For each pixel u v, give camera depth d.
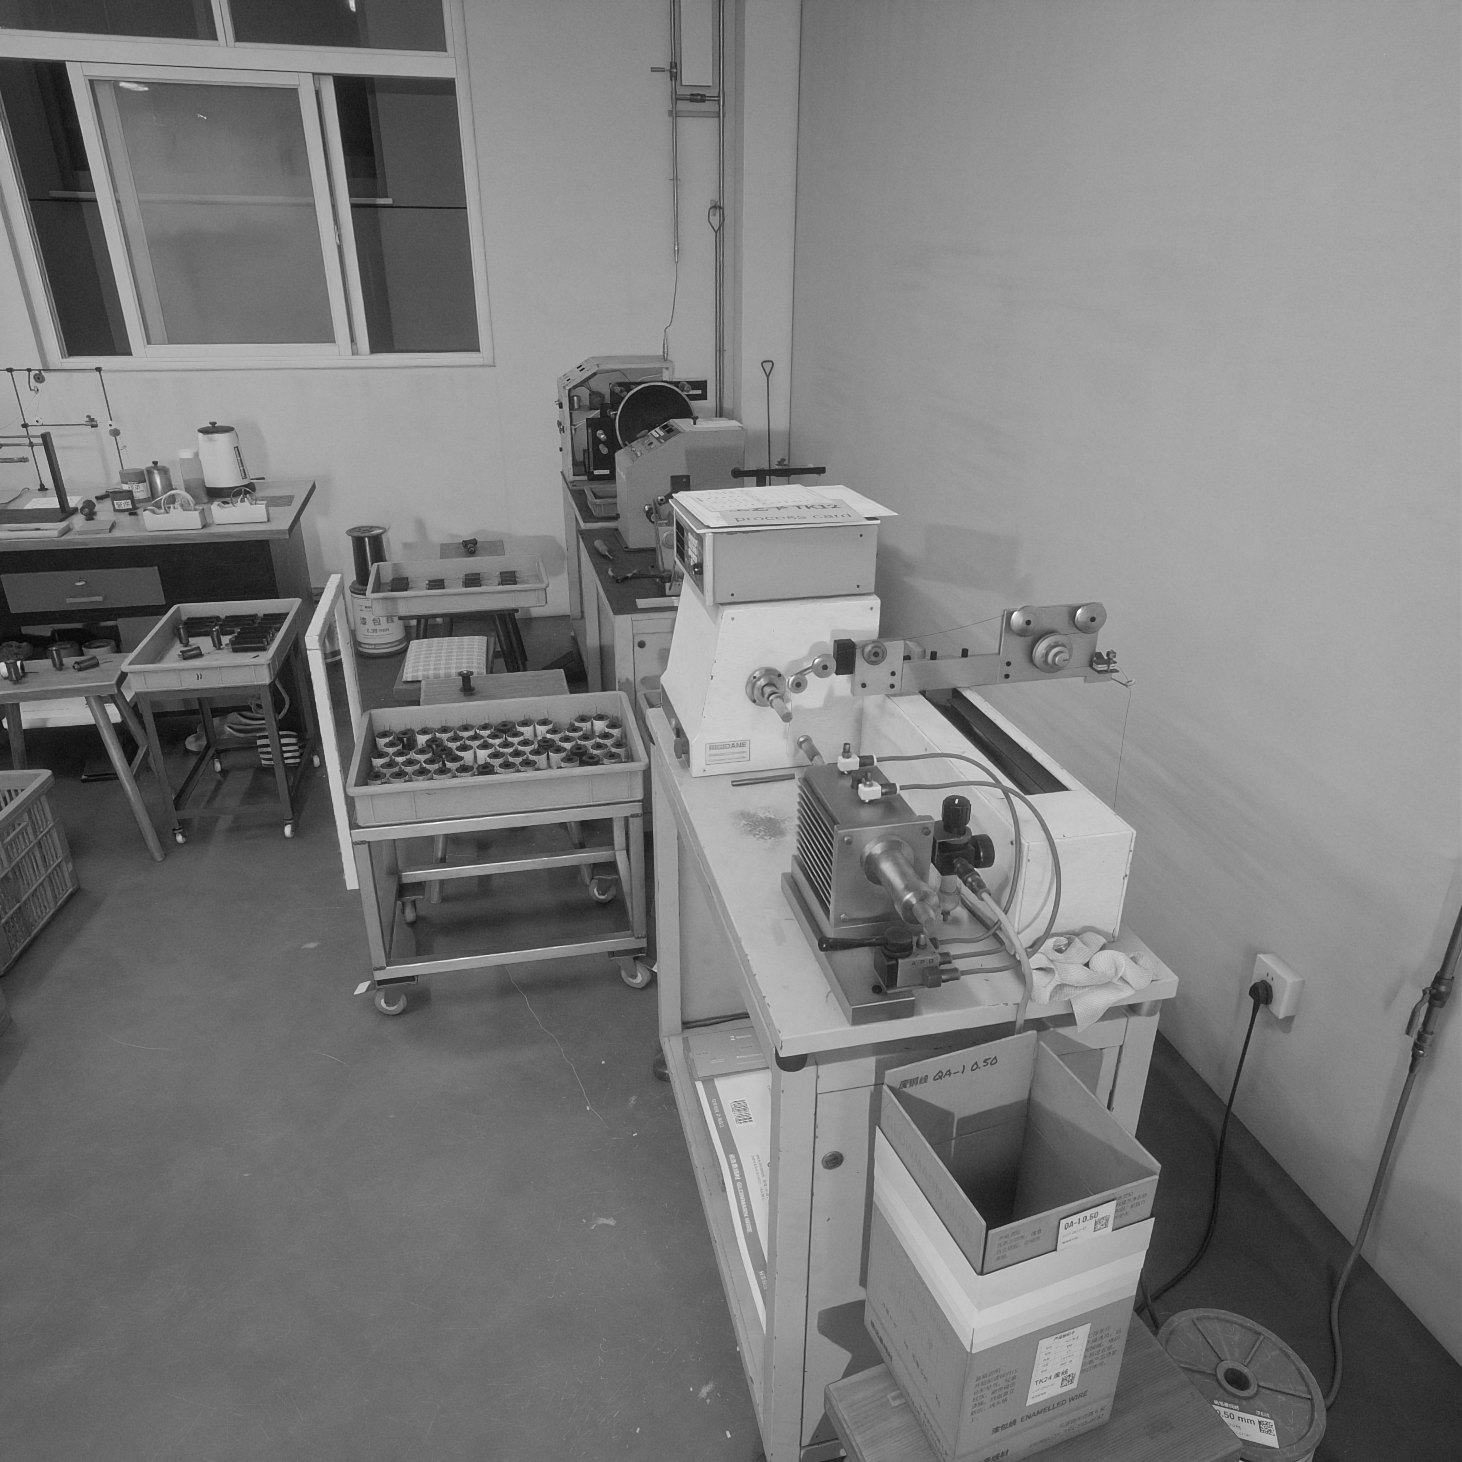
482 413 4.615
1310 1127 1.986
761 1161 1.876
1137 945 1.324
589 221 4.408
